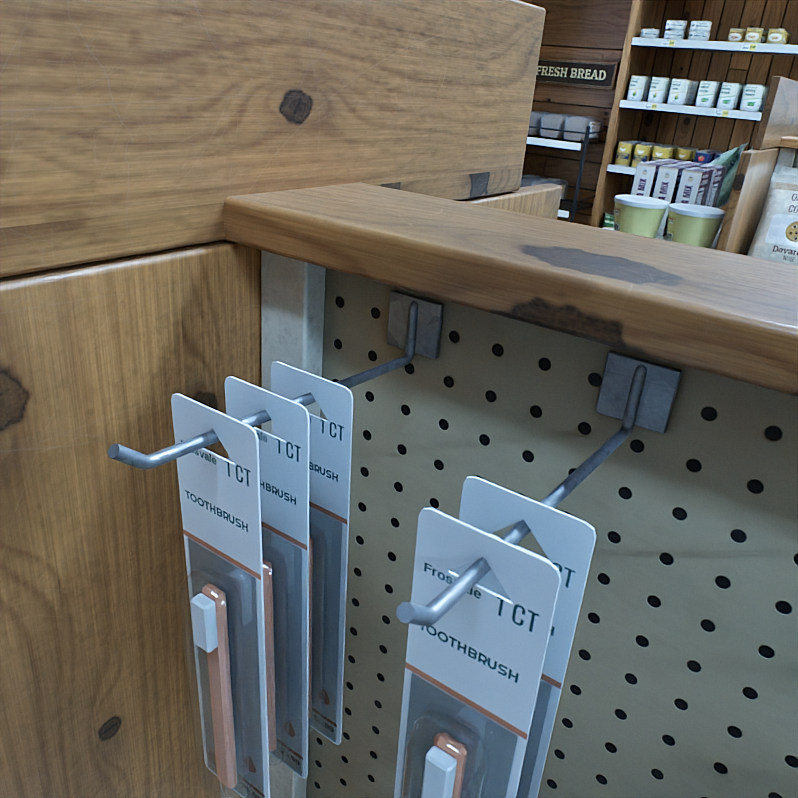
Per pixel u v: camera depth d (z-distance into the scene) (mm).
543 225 371
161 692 451
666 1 3426
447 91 511
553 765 413
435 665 242
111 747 429
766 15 3213
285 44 375
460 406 373
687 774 360
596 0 3612
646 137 3663
